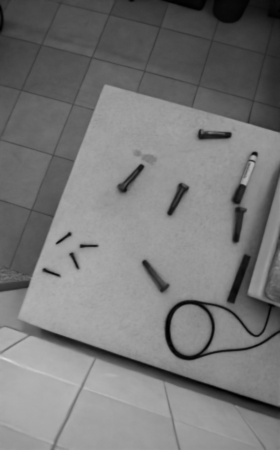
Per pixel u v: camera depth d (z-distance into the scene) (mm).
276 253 526
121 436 343
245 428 470
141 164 653
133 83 1654
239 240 629
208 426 439
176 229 636
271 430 492
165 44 1701
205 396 560
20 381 396
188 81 1652
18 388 376
